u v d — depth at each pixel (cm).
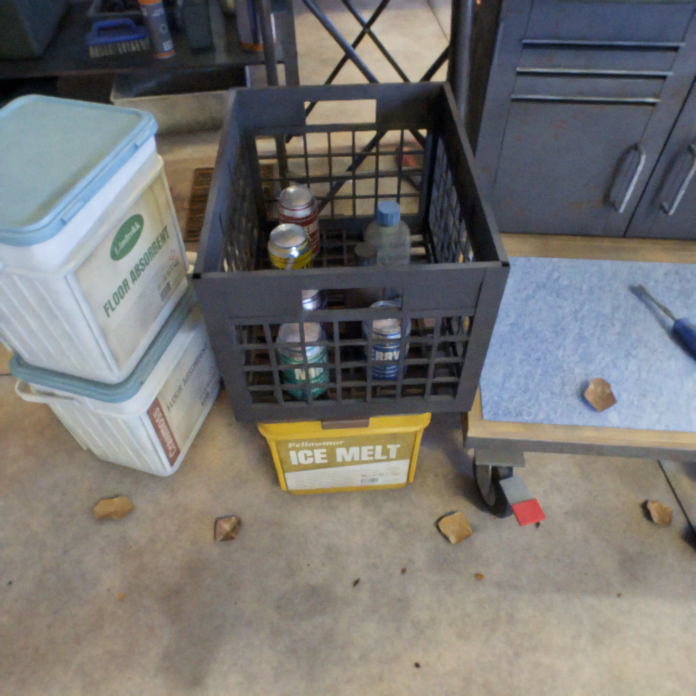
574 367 85.5
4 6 158.8
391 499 103.1
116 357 79.3
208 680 84.7
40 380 84.1
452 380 73.4
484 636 88.3
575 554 96.4
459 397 76.1
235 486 105.0
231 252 77.0
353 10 149.0
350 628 89.2
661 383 83.5
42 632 89.1
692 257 101.9
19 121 74.1
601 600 91.6
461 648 87.2
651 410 80.4
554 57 80.9
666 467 106.8
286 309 61.6
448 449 109.7
